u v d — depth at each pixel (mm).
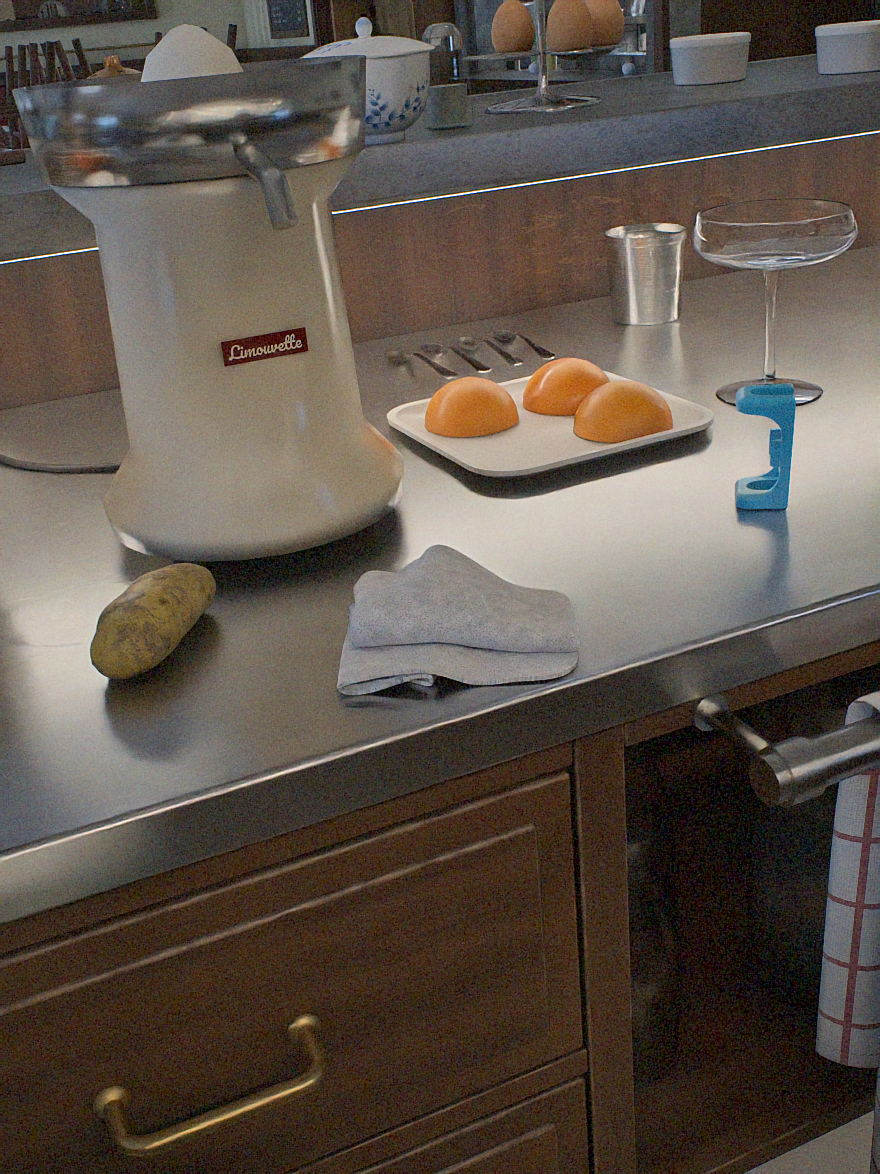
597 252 1333
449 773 584
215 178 655
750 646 635
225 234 684
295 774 549
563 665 605
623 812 667
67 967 560
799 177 1404
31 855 511
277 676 625
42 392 1149
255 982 602
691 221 1367
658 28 3311
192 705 606
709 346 1127
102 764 563
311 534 739
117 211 677
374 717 580
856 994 723
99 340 1153
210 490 732
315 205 716
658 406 901
